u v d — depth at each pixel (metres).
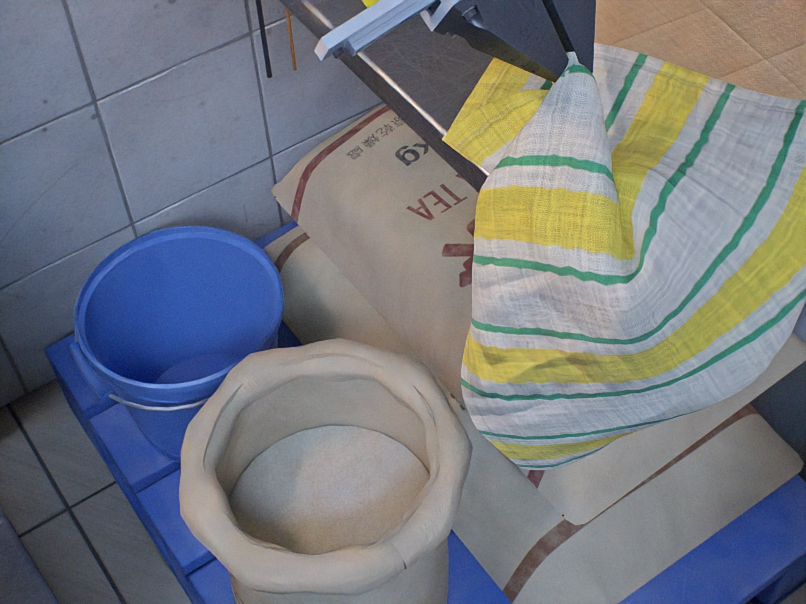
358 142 1.293
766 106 0.623
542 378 0.641
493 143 0.595
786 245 0.579
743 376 0.611
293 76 1.485
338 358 1.024
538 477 1.092
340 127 1.600
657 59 0.650
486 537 1.201
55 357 1.453
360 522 1.041
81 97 1.313
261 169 1.561
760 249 0.576
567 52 0.570
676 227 0.564
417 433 1.058
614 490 1.074
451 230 1.161
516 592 1.180
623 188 0.566
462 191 1.202
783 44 0.658
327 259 1.373
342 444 1.093
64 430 1.541
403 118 0.662
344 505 1.052
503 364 0.650
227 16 1.360
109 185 1.422
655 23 0.673
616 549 1.170
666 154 0.594
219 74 1.410
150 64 1.340
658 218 0.559
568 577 1.155
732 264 0.574
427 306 1.163
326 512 1.048
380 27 0.543
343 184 1.262
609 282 0.553
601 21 0.676
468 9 0.539
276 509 1.052
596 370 0.612
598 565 1.164
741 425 1.231
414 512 0.926
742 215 0.574
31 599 0.875
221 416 0.994
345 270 1.280
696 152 0.601
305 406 1.083
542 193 0.571
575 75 0.563
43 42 1.239
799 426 1.400
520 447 0.720
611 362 0.599
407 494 1.057
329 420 1.111
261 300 1.334
